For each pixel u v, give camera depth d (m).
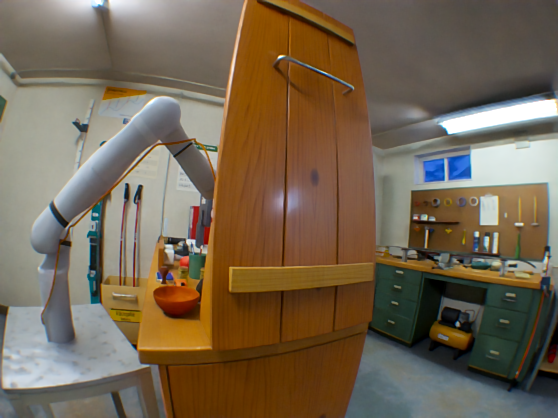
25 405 0.150
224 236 0.411
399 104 1.870
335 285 0.492
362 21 1.007
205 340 0.419
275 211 0.462
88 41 1.039
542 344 0.900
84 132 1.528
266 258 0.443
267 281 0.421
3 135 1.088
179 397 0.357
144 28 1.072
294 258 0.470
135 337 1.478
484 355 1.164
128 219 1.762
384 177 3.155
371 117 2.248
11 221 1.186
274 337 0.430
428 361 1.594
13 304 1.121
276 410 0.456
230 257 0.411
